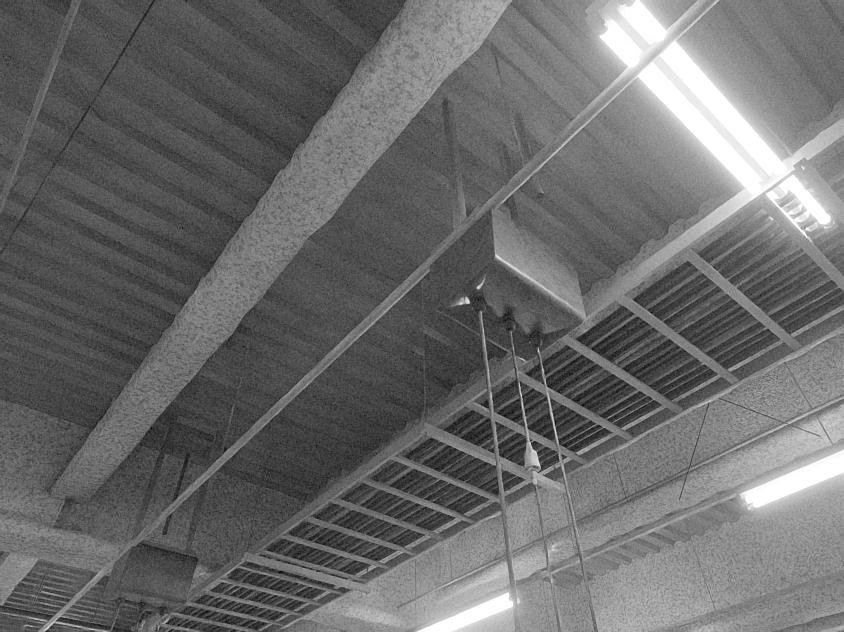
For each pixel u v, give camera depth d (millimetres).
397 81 2245
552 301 2008
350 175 2534
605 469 5362
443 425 4559
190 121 3066
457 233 2128
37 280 3788
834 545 5593
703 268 2252
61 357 4274
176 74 2891
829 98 3035
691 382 2810
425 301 3995
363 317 4106
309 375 2674
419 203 3421
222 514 5230
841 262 2306
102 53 2765
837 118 3009
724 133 1889
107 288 3853
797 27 2795
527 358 2213
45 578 6649
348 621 5465
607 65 2867
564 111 3039
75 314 4034
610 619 7034
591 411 2975
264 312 4063
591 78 2922
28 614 5505
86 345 4200
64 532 4253
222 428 4988
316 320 4093
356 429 5089
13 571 5397
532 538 5670
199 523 5064
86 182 3253
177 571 3974
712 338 2609
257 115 3050
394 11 2661
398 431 5060
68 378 4444
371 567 4538
